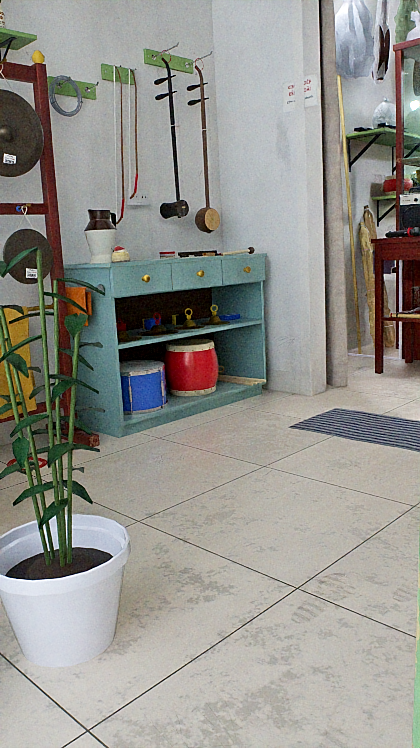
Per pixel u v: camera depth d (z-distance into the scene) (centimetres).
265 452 245.1
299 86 303.0
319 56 307.6
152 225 319.6
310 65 303.1
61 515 128.9
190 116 330.5
